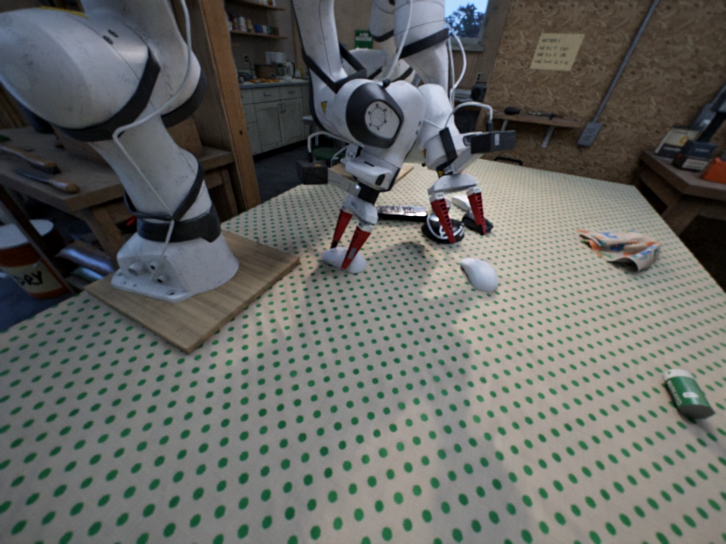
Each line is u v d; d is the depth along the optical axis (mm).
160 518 279
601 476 329
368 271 620
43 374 391
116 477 303
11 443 323
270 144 3872
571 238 793
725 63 1248
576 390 416
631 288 622
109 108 303
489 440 354
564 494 313
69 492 291
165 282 503
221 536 271
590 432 368
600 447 354
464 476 321
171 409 363
